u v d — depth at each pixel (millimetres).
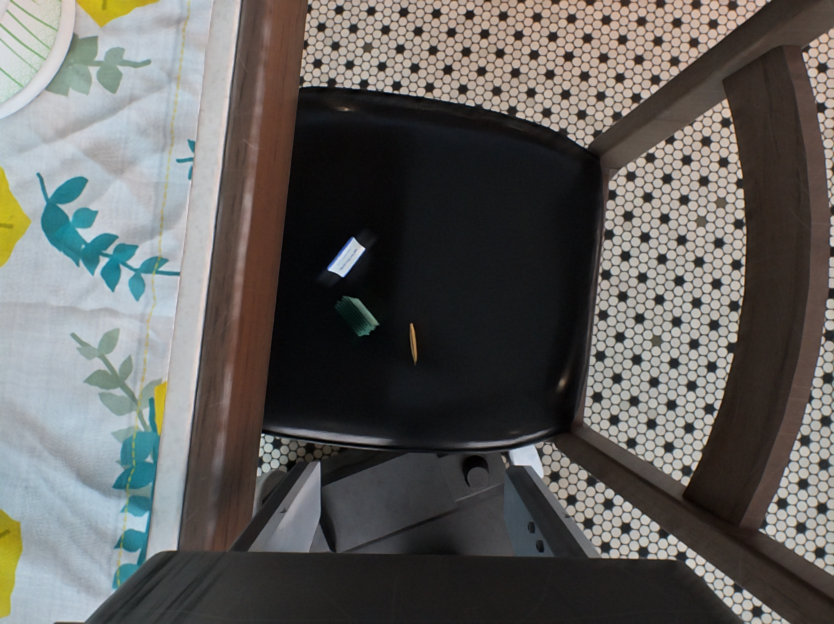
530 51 878
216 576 57
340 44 908
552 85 871
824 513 790
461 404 403
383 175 419
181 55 127
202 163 126
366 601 53
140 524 120
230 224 125
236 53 129
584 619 50
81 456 123
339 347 413
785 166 248
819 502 791
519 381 402
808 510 792
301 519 104
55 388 124
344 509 664
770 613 787
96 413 123
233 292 124
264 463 869
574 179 409
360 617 50
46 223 127
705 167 840
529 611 51
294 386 415
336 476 674
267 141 133
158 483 121
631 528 812
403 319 410
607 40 868
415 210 415
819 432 798
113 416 123
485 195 413
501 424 402
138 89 128
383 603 52
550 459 830
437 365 406
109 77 129
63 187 128
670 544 806
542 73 874
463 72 886
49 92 129
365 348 411
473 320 407
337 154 424
